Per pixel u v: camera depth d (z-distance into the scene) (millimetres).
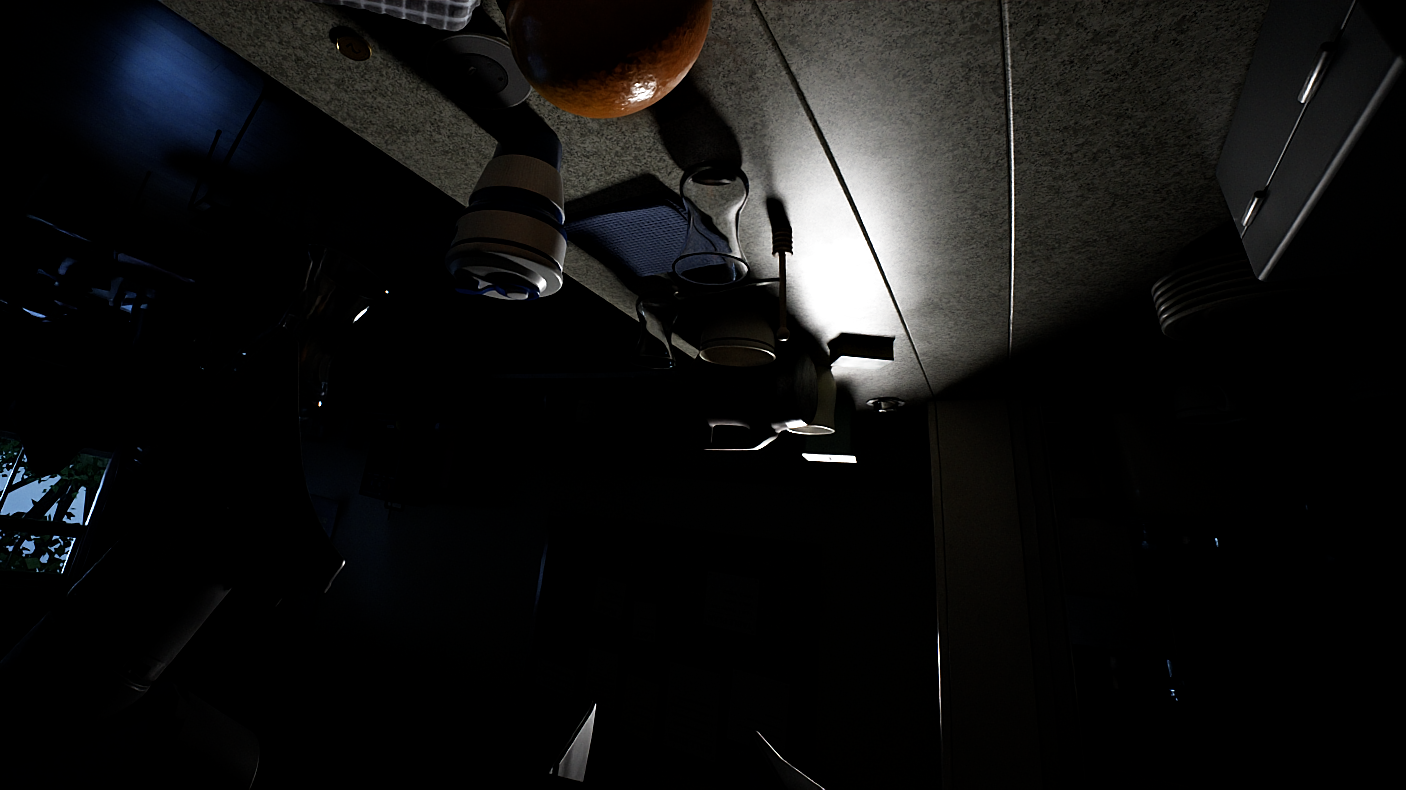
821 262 603
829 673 1782
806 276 640
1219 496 774
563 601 2469
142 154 2607
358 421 3612
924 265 571
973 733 795
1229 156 332
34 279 2099
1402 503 1860
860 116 391
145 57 1905
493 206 417
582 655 2306
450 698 2591
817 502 2052
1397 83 182
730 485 2280
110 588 221
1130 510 858
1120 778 741
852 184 467
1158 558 1030
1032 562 857
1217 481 781
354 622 3171
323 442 4088
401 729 2620
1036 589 839
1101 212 435
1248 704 2191
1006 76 333
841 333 788
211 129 2304
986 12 294
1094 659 1203
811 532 2018
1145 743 870
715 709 1922
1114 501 904
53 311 2983
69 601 218
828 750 1683
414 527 3210
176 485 261
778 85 380
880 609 1779
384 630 3014
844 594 1863
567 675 2301
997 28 301
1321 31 212
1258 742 2125
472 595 2780
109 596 219
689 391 893
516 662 2480
